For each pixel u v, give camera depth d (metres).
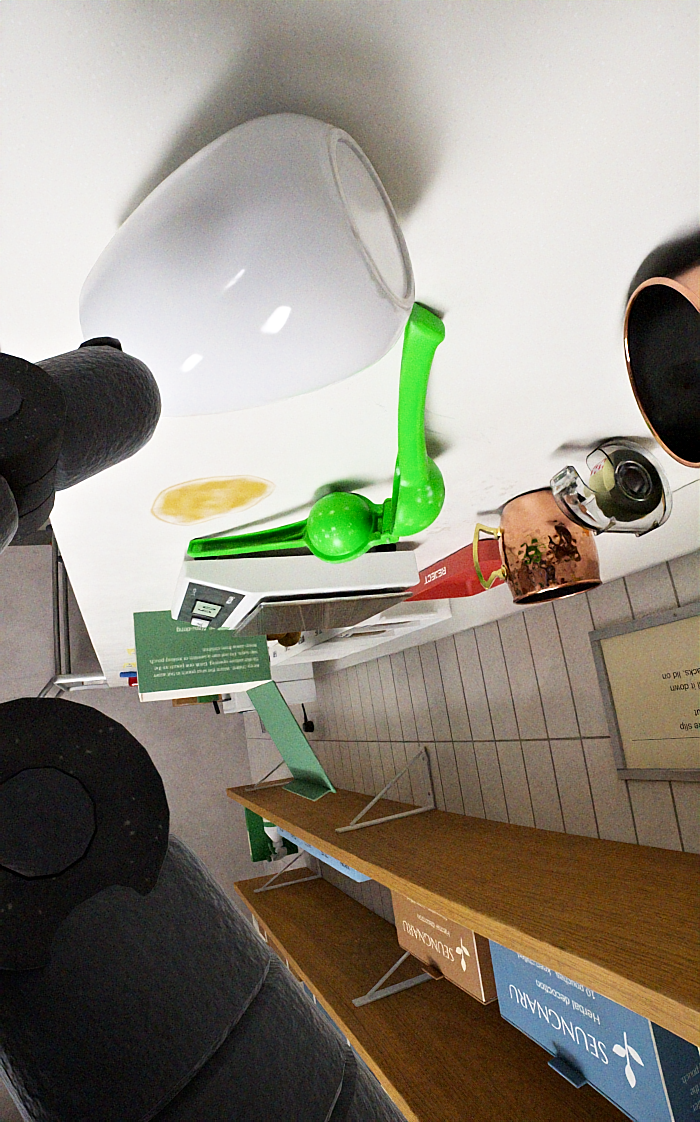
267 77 0.132
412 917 0.732
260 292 0.124
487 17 0.124
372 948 1.156
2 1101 1.892
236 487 0.401
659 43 0.134
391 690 1.263
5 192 0.149
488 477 0.458
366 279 0.128
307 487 0.423
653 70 0.141
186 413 0.172
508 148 0.163
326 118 0.146
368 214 0.139
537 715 0.817
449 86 0.141
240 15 0.117
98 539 0.459
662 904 0.458
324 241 0.119
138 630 0.750
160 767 2.542
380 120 0.149
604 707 0.679
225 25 0.118
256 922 1.694
